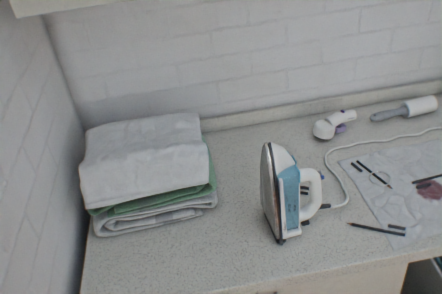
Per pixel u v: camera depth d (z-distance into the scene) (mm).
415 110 1332
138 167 998
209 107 1366
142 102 1317
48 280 875
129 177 1001
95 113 1315
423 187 1116
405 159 1208
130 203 1039
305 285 1026
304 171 964
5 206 745
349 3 1232
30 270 800
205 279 958
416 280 1509
